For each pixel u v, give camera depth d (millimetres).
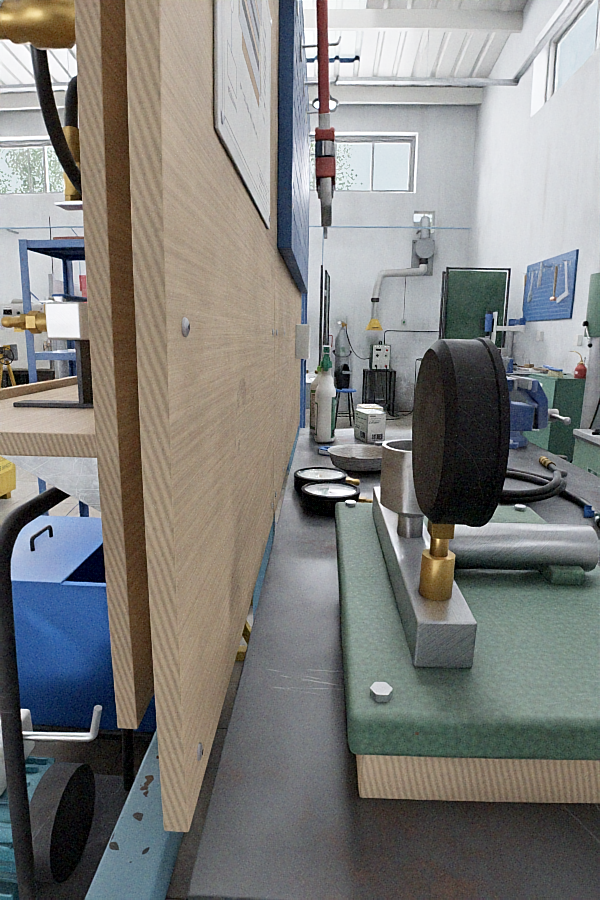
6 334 7473
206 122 301
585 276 4163
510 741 309
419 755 314
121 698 372
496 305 5871
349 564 519
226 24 330
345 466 1165
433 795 343
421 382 382
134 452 362
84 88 290
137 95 218
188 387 278
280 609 591
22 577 1236
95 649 1262
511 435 1505
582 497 971
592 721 306
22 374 8293
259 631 546
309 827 324
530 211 5313
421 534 497
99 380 325
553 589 470
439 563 370
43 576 1244
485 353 321
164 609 267
